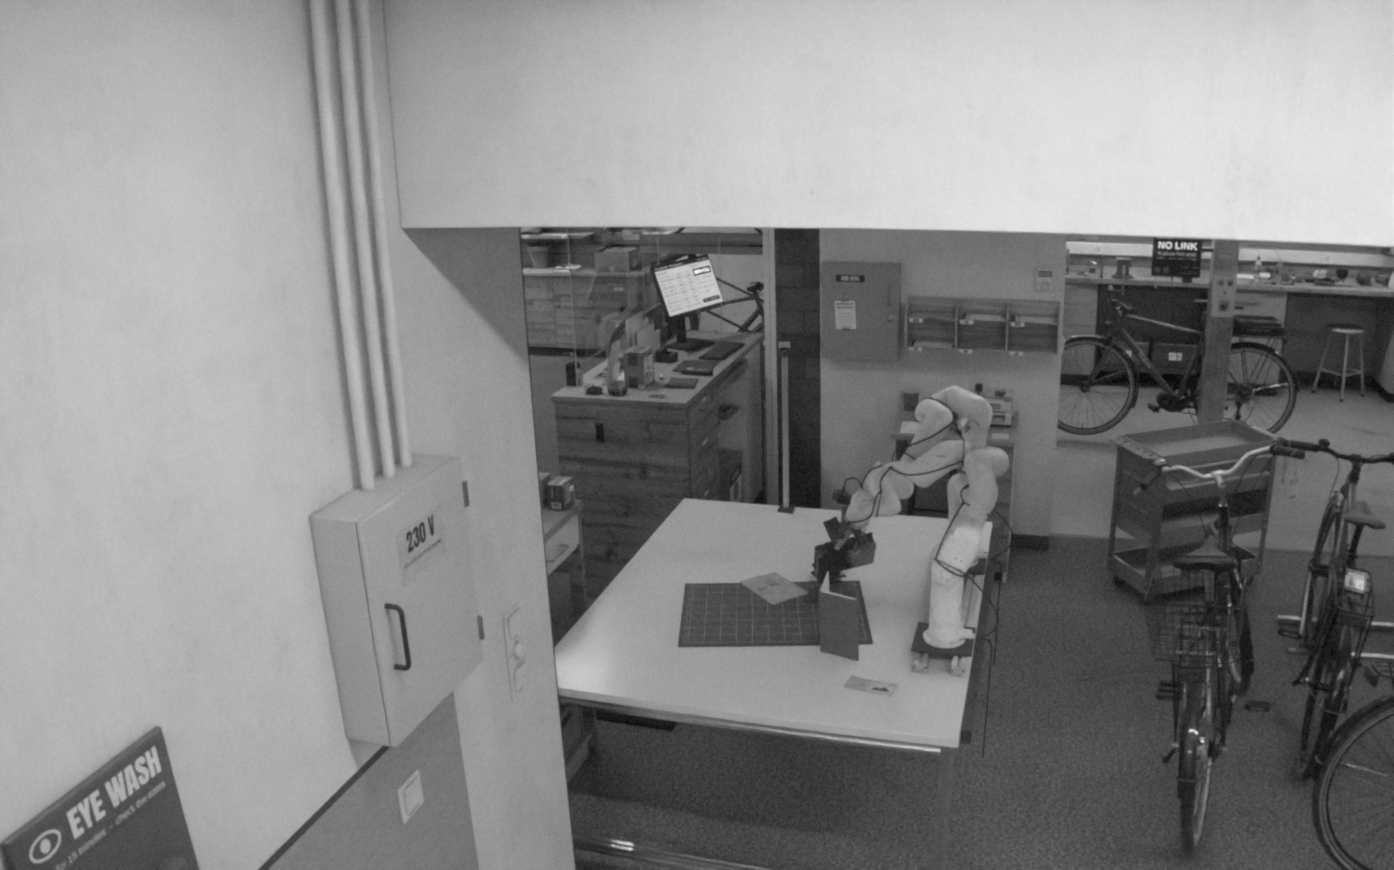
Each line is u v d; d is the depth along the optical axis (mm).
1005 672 4634
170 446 1513
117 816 1407
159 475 1495
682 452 5109
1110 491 6572
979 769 3977
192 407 1552
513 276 2504
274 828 1763
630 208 1898
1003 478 5288
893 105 1712
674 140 1839
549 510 3830
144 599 1474
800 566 3927
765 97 1771
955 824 3678
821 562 3651
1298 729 4041
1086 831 3584
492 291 2414
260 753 1727
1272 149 1551
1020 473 5740
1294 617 4849
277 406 1740
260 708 1726
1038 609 5168
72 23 1280
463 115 1944
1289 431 7495
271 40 1653
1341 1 1458
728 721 3056
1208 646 3359
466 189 1984
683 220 1875
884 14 1674
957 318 5472
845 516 3431
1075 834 3574
